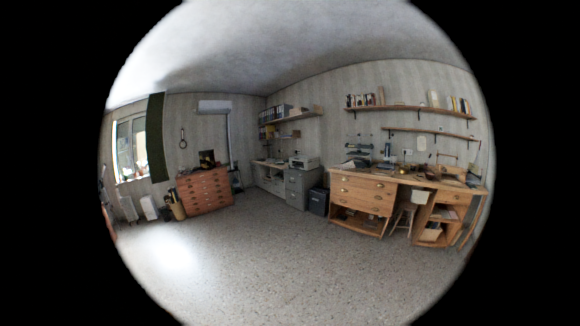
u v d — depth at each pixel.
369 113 1.547
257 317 0.336
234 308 0.372
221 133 2.504
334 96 1.876
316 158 2.128
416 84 0.879
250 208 2.144
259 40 0.926
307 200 2.053
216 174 1.916
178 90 1.411
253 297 0.548
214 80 1.655
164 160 1.367
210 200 1.861
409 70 0.865
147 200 1.001
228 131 2.587
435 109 0.697
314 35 0.892
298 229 1.579
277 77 2.077
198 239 1.130
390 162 1.341
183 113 1.733
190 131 1.944
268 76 1.991
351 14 0.430
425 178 0.789
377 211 1.107
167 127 1.507
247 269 0.871
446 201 0.520
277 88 2.663
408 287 0.314
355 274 0.750
